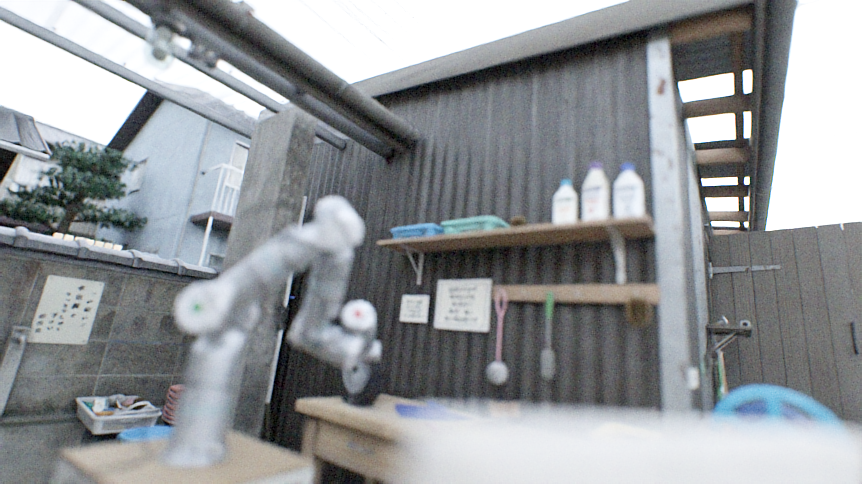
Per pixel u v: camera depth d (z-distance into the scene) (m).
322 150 2.828
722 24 1.471
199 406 0.997
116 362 2.445
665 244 1.366
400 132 2.137
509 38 1.923
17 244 2.083
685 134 1.983
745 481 0.304
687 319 1.459
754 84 1.706
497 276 1.735
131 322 2.520
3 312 2.085
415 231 1.842
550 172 1.709
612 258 1.476
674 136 1.470
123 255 2.462
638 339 1.360
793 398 1.157
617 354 1.388
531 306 1.615
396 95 2.473
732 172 2.817
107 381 2.404
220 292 0.997
